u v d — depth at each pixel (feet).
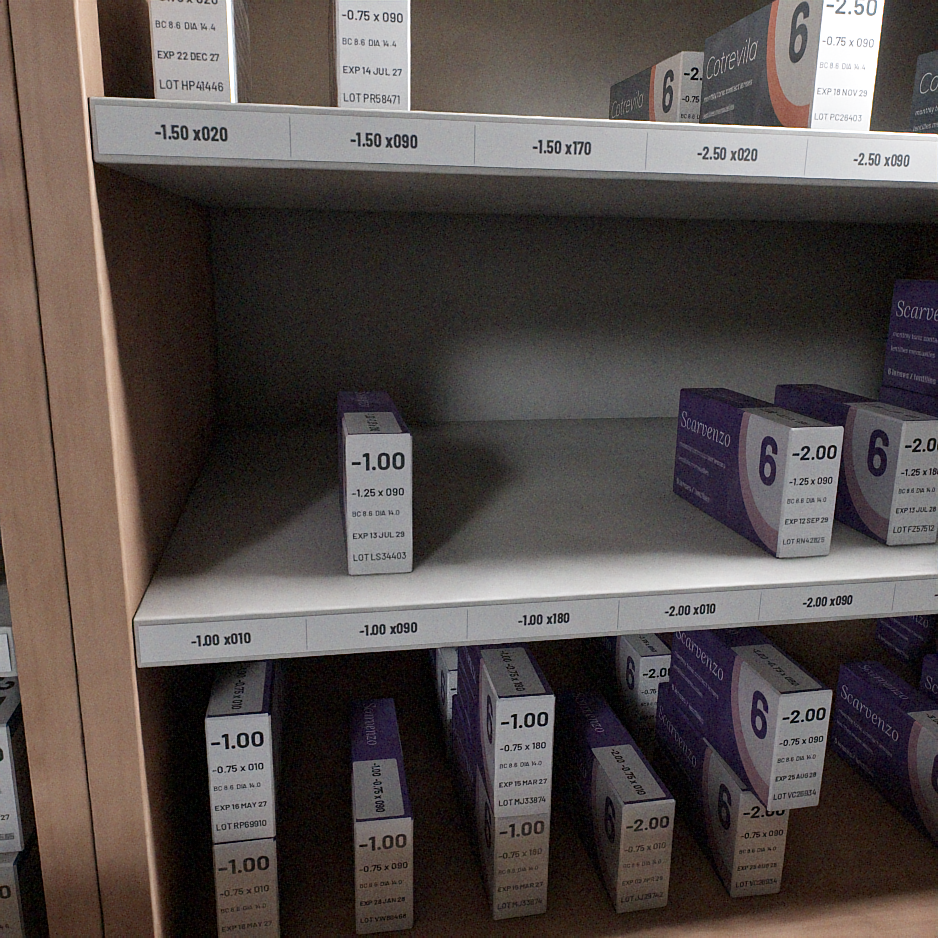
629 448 1.786
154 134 0.827
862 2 0.998
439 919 1.228
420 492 1.440
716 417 1.301
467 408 2.039
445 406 2.028
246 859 1.118
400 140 0.869
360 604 0.986
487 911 1.244
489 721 1.179
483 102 1.881
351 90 0.943
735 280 2.084
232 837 1.111
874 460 1.231
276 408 1.958
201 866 1.324
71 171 0.818
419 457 1.679
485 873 1.265
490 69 1.868
